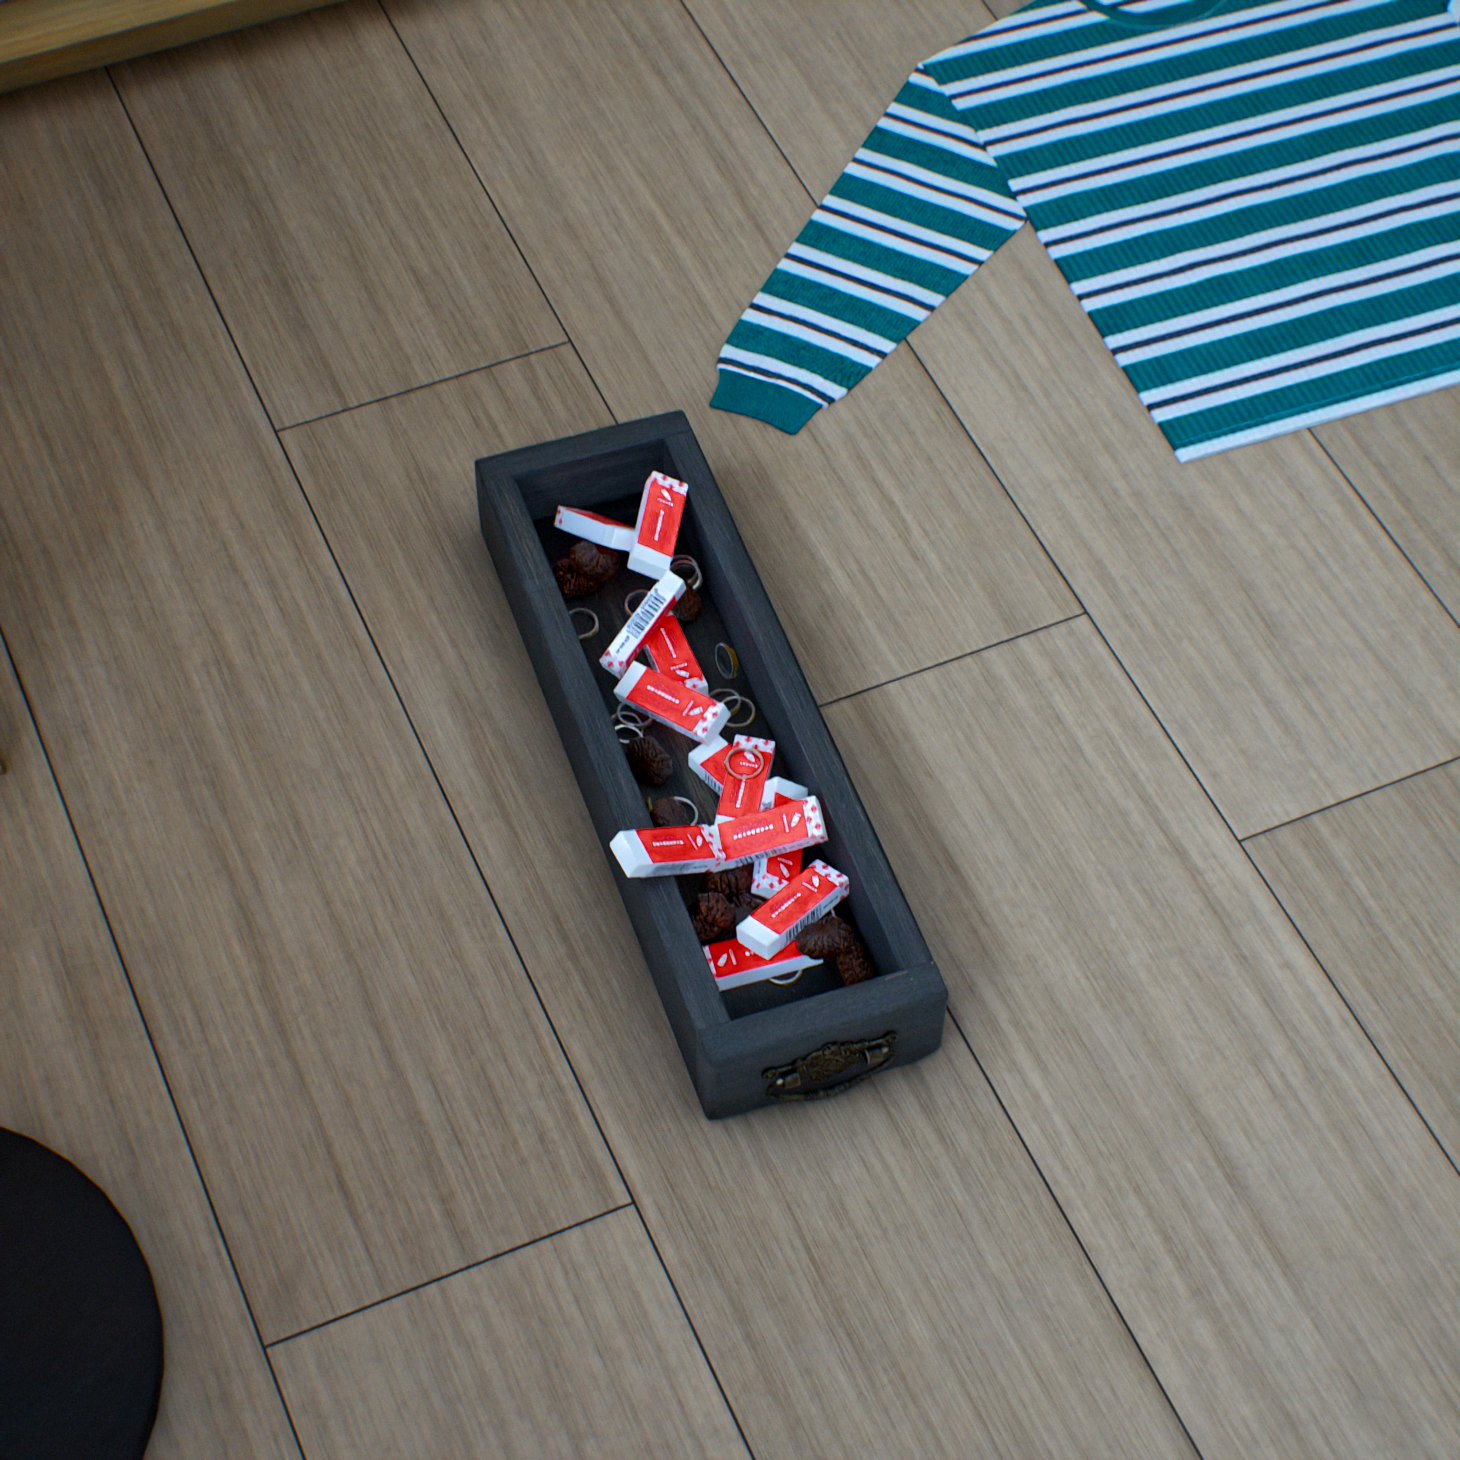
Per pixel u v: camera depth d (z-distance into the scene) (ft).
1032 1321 4.415
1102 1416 4.322
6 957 4.796
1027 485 5.467
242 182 5.957
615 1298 4.431
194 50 6.210
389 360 5.650
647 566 5.055
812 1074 4.578
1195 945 4.837
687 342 5.689
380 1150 4.583
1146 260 5.838
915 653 5.214
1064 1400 4.337
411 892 4.885
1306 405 5.596
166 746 5.067
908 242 5.862
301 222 5.886
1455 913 4.882
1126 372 5.645
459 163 6.000
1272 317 5.742
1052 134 6.065
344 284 5.777
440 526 5.388
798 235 5.879
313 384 5.608
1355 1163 4.588
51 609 5.254
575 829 4.968
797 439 5.533
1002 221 5.903
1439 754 5.088
